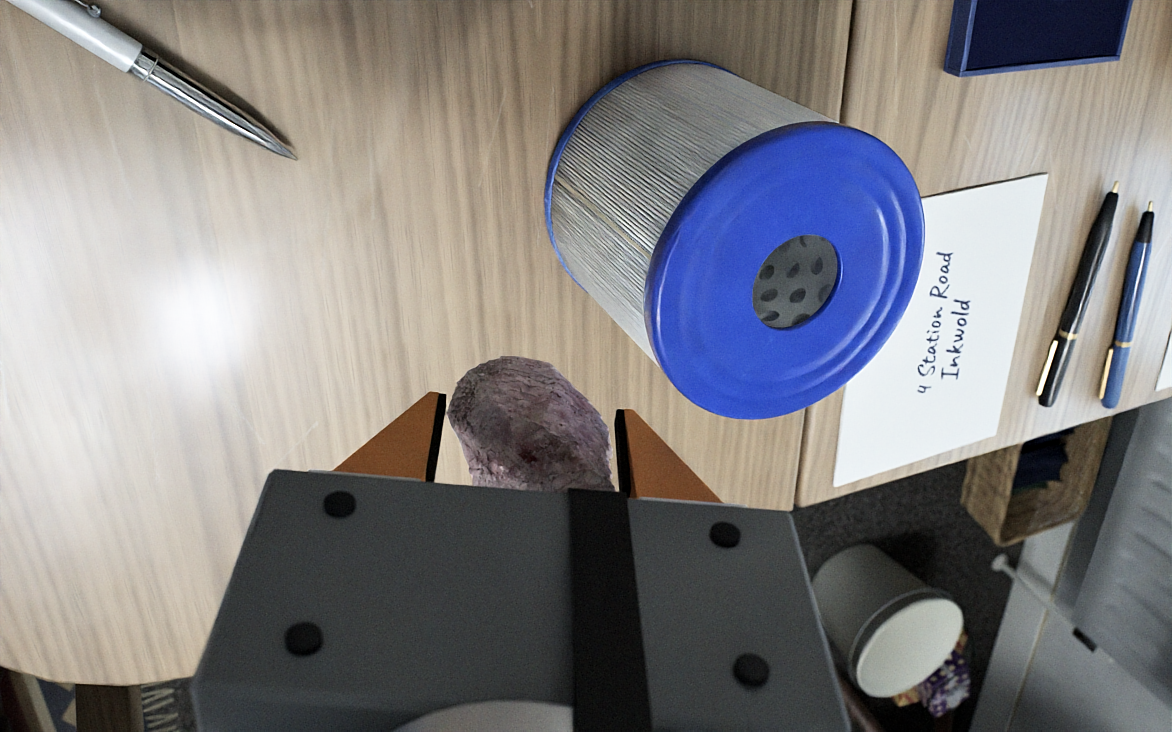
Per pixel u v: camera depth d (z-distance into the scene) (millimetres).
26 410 357
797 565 191
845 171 320
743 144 307
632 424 257
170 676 437
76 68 312
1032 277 532
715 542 193
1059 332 558
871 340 360
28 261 333
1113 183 522
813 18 406
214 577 422
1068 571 1932
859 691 2035
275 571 173
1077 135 495
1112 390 595
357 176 365
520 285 413
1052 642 2010
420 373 414
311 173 358
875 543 1818
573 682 161
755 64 406
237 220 355
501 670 162
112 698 520
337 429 411
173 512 400
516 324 421
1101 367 594
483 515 192
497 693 158
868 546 1794
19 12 298
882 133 447
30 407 357
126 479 385
